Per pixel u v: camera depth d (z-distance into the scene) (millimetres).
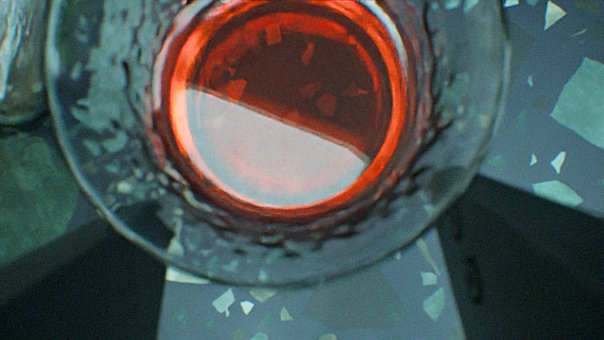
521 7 229
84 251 68
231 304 240
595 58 224
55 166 257
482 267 70
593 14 225
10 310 52
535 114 226
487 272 68
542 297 50
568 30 226
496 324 66
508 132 227
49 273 60
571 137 223
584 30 225
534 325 53
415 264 229
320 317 234
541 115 225
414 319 228
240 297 240
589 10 225
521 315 57
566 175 222
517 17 229
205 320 242
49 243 74
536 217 59
